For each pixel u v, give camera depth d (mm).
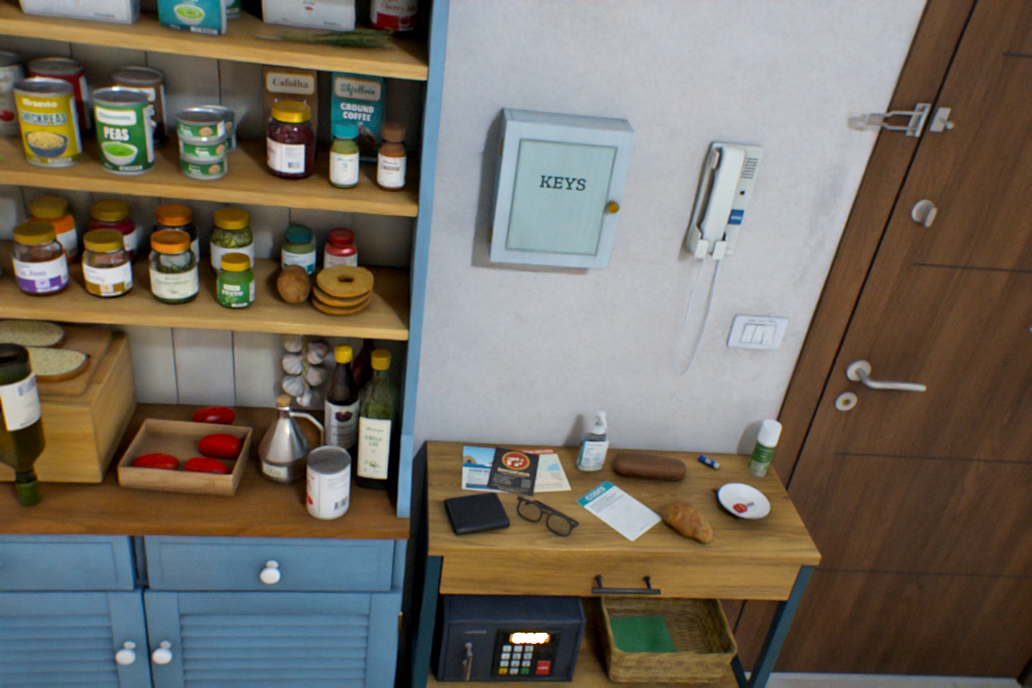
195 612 1662
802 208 1734
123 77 1392
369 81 1432
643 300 1812
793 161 1680
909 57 1583
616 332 1848
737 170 1621
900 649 2491
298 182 1398
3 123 1395
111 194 1567
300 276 1511
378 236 1656
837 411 2016
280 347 1765
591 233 1634
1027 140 1703
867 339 1917
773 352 1912
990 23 1578
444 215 1671
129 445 1688
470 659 1892
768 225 1747
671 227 1729
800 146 1665
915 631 2455
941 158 1706
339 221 1632
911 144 1669
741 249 1770
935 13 1545
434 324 1796
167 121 1509
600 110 1592
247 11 1408
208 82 1481
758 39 1552
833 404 2004
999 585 2382
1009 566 2345
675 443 2023
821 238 1774
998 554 2317
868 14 1548
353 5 1365
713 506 1868
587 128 1530
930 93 1620
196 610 1659
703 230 1682
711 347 1890
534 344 1845
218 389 1803
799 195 1719
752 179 1670
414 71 1270
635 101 1589
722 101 1604
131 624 1662
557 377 1895
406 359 1580
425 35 1427
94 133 1462
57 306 1428
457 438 1958
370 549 1617
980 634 2484
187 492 1597
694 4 1510
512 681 2002
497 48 1517
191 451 1688
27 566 1559
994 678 2610
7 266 1515
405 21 1379
